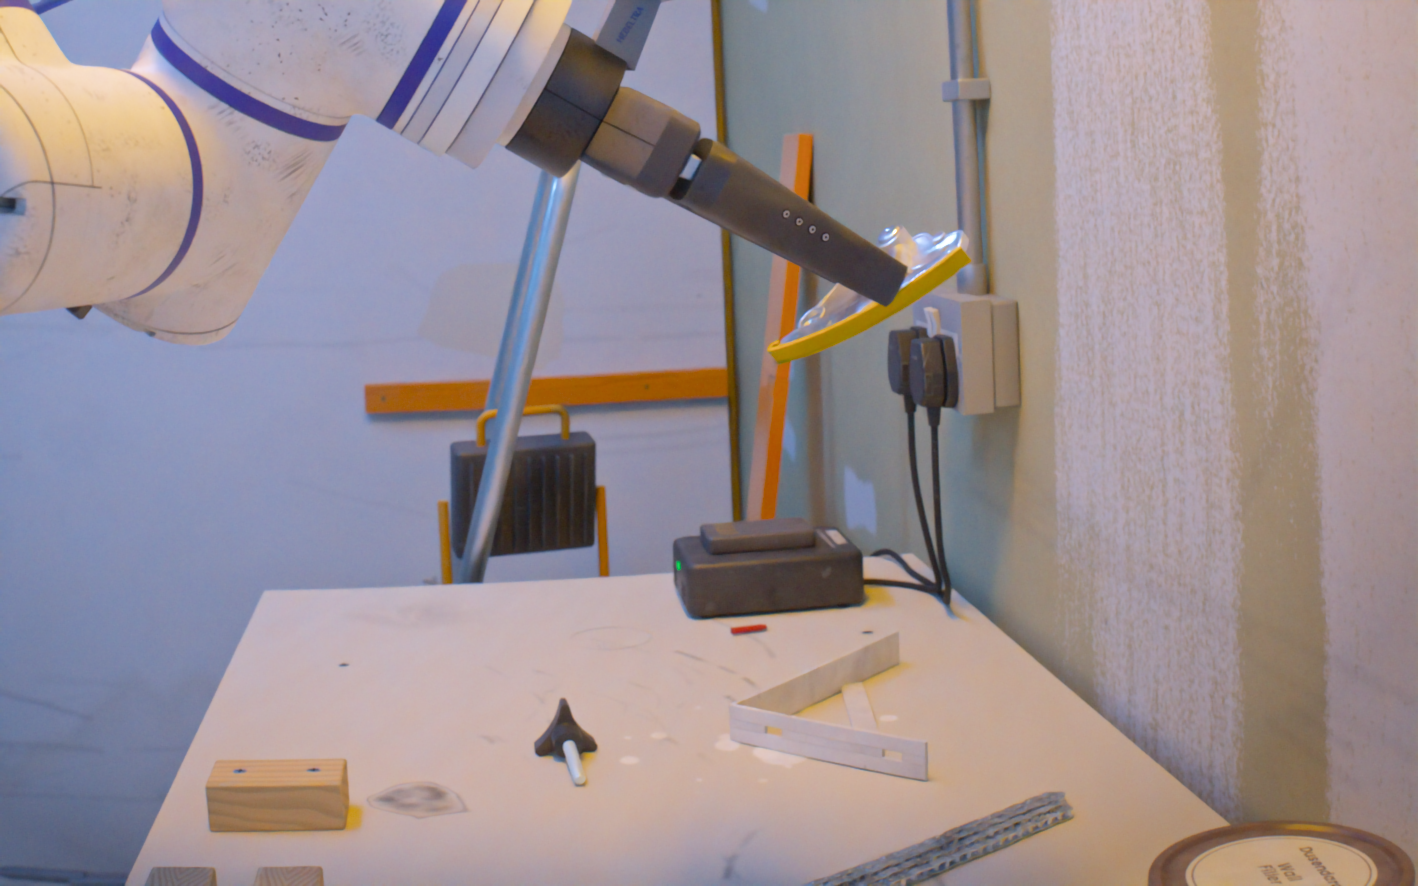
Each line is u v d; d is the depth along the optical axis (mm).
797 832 889
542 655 1271
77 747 2538
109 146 646
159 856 867
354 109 764
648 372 2644
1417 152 696
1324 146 784
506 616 1391
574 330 2666
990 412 1258
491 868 856
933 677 1158
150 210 667
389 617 1395
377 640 1324
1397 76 713
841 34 1869
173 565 2581
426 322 2648
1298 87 810
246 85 731
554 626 1355
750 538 1387
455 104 738
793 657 1234
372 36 731
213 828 907
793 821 906
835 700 1124
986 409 1258
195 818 928
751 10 2459
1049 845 838
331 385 2628
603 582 1498
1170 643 966
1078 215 1136
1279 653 819
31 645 2549
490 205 2673
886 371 1698
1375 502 727
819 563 1363
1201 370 931
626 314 2674
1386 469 718
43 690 2543
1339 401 766
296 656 1278
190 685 2564
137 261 672
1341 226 767
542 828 914
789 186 2061
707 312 2684
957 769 969
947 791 934
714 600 1353
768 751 1026
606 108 759
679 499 2654
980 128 1361
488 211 2672
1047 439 1203
